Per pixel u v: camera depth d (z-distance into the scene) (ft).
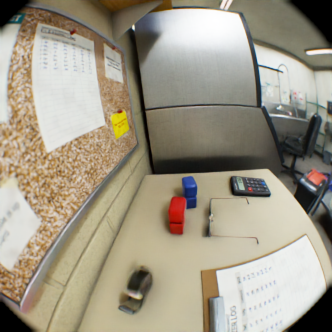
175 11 0.940
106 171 0.930
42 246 0.317
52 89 0.406
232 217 0.979
